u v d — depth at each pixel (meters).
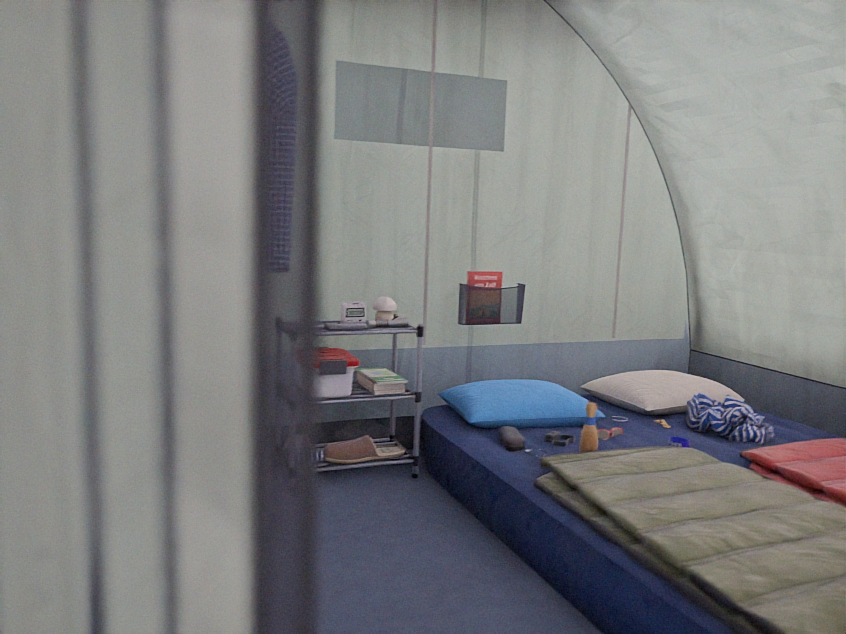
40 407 0.536
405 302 2.781
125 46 0.342
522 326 2.978
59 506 0.624
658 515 1.656
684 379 2.875
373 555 1.958
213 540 0.392
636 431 2.519
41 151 0.533
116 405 0.364
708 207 2.983
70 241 0.758
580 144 2.968
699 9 2.327
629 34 2.667
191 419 0.378
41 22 0.537
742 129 2.593
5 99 0.420
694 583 1.402
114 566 0.375
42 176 0.541
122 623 0.381
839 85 2.159
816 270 2.601
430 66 2.686
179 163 0.358
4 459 0.418
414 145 2.714
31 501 0.481
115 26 0.340
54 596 0.579
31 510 0.480
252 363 0.386
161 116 0.350
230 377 0.383
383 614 1.669
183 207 0.362
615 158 3.039
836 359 2.608
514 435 2.298
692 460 2.070
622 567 1.544
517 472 2.064
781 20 2.146
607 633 1.600
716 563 1.447
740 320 3.008
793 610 1.261
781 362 2.843
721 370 3.151
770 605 1.292
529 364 3.021
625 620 1.524
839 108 2.219
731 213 2.867
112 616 0.378
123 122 0.347
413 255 2.769
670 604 1.409
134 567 0.379
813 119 2.317
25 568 0.460
